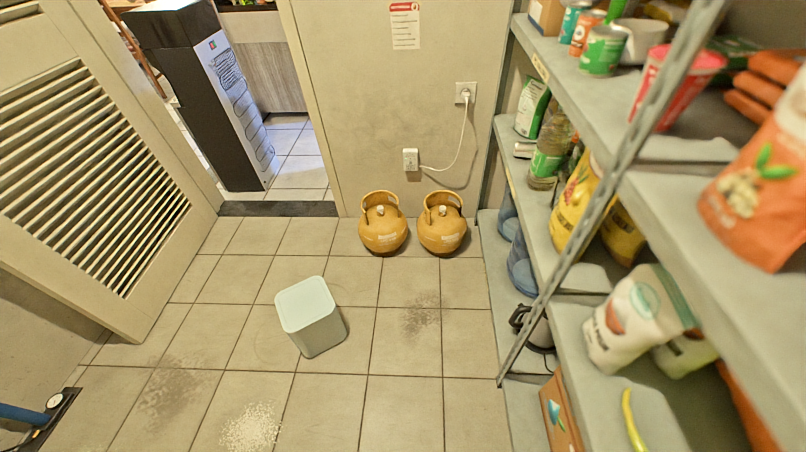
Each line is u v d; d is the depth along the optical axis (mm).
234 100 1701
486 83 1238
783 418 235
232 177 1946
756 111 485
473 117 1347
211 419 1132
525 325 843
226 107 1630
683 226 352
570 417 805
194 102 1587
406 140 1445
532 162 909
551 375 1193
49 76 1036
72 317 1270
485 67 1194
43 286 993
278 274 1573
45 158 1177
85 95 1134
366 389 1185
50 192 1015
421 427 1091
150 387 1217
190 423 1126
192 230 1654
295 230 1784
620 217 700
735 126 494
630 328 490
